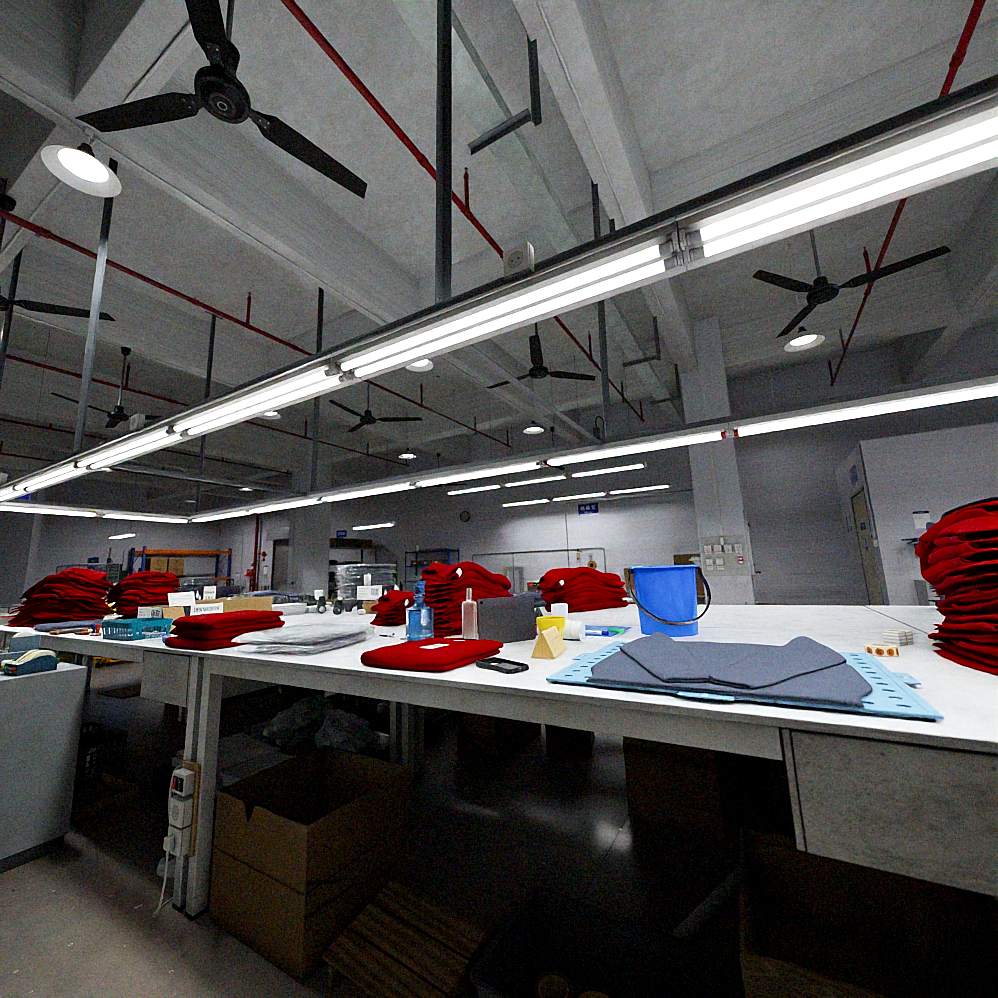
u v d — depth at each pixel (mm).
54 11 2746
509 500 11379
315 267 4305
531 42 2510
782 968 778
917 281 5752
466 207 3479
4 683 1927
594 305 4166
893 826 707
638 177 3617
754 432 2674
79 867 1888
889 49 3299
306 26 2283
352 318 6259
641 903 1578
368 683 1298
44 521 13612
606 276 1249
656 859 1812
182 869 1636
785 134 3712
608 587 2970
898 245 5371
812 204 1021
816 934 1088
